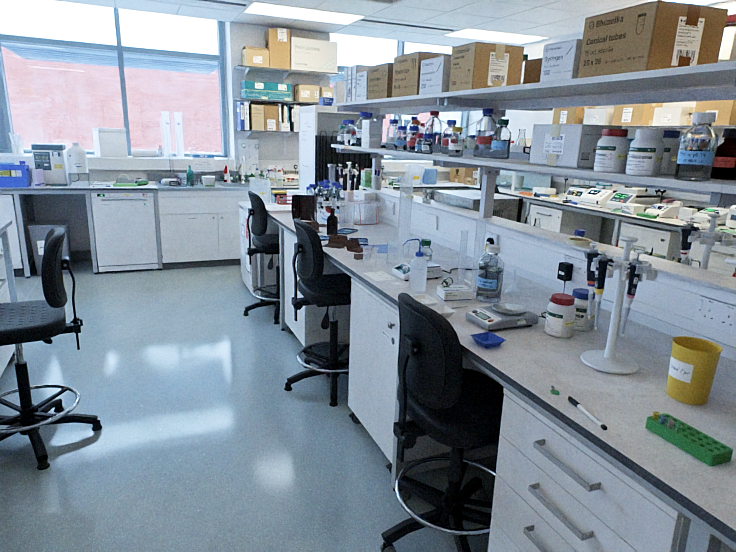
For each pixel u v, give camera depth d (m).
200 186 6.002
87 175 6.067
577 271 2.261
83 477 2.457
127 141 6.432
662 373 1.585
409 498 2.380
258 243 4.366
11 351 3.473
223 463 2.582
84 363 3.598
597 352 1.683
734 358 1.699
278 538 2.127
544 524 1.512
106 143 6.087
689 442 1.181
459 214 3.026
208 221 5.972
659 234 4.592
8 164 5.497
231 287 5.390
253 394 3.250
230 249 6.143
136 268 5.821
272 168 6.233
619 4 4.867
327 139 4.969
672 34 1.588
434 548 2.104
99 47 6.108
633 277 1.469
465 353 1.727
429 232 3.418
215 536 2.128
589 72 1.783
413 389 1.880
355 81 3.617
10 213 5.286
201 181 6.406
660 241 4.588
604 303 2.153
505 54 2.418
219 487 2.412
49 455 2.611
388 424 2.475
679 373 1.403
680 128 5.135
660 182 1.540
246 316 4.580
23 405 2.660
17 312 2.622
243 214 5.185
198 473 2.503
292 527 2.186
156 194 5.716
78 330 2.685
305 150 5.203
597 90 2.011
